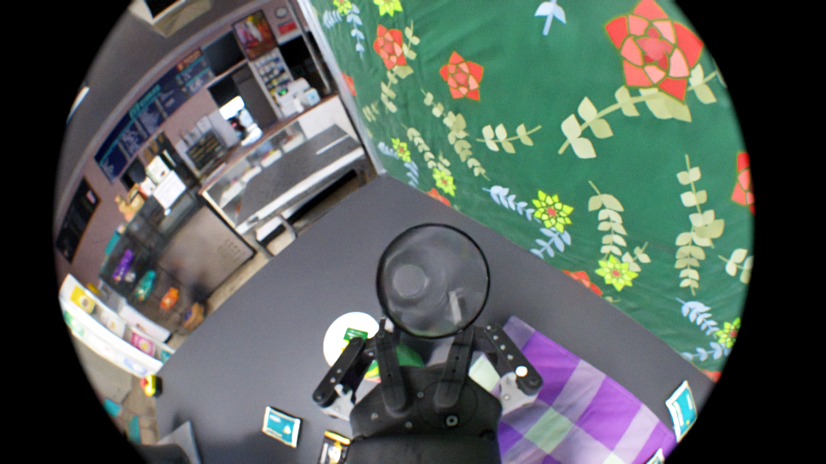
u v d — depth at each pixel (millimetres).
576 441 159
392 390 102
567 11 108
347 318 231
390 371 116
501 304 354
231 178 3057
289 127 3787
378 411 97
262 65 2893
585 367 230
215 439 259
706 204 83
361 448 65
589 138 182
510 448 194
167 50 1518
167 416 291
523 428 204
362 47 369
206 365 419
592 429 160
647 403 134
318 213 2159
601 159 183
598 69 126
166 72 1822
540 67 175
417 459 54
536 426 202
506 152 301
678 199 116
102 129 1256
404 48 300
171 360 455
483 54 216
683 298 135
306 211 2435
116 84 951
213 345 464
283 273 573
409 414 93
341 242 583
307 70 5869
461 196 479
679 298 141
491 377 279
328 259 556
